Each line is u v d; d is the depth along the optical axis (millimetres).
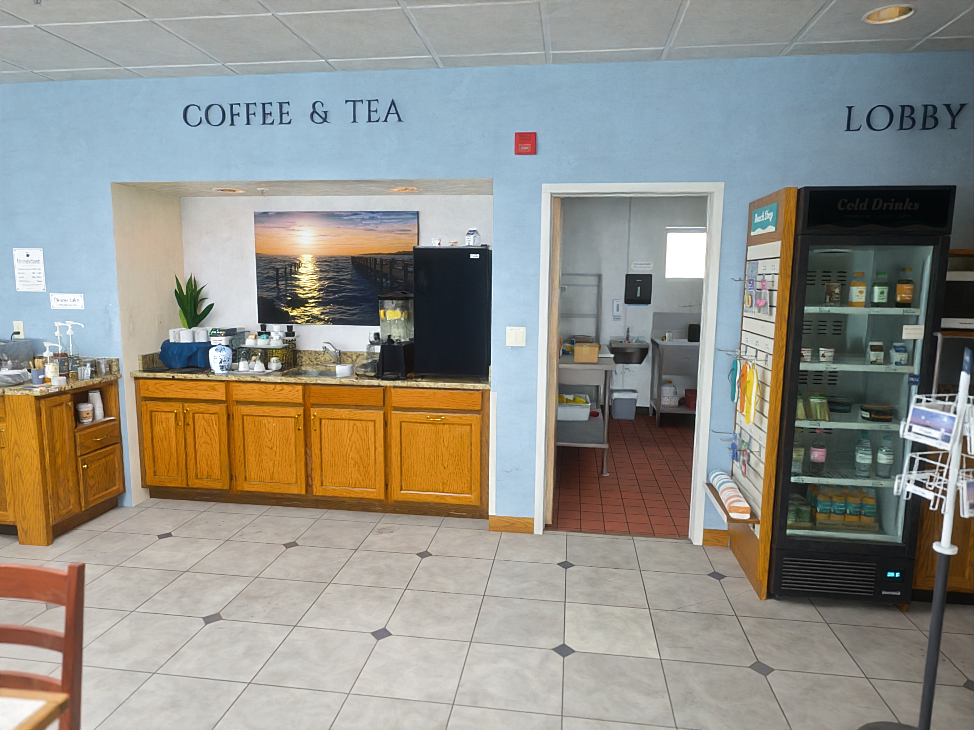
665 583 3210
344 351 4540
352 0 2671
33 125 3913
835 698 2338
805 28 2923
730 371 3382
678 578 3265
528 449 3758
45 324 4089
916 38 3023
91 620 2806
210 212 4567
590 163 3488
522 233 3591
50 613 2859
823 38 3028
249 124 3707
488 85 3507
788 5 2671
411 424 3922
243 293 4617
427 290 3890
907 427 1911
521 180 3552
